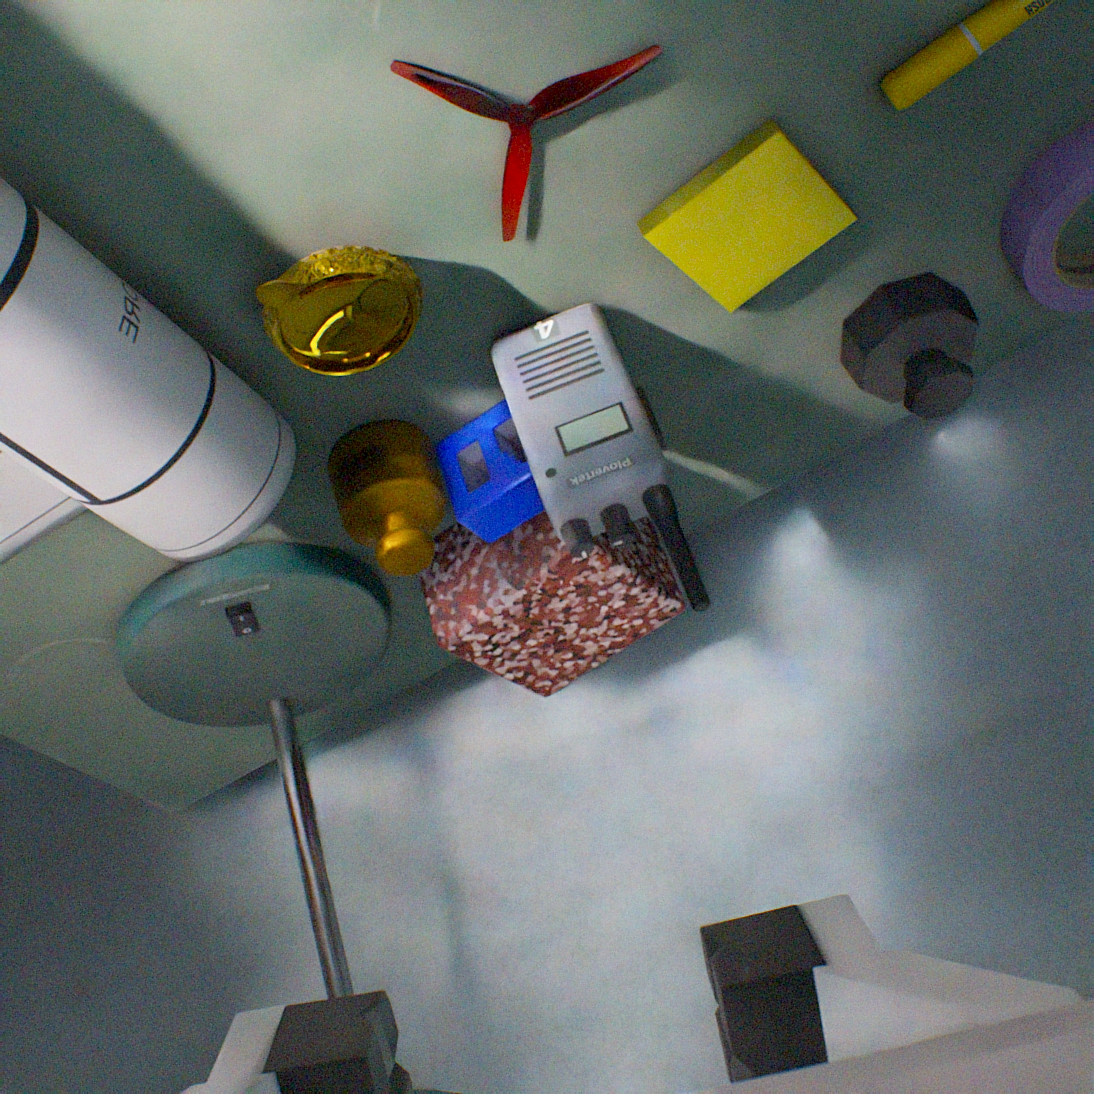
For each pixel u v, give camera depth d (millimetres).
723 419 776
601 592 755
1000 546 800
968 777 751
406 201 605
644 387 739
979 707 765
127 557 734
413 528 681
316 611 771
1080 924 689
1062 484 798
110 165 550
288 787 794
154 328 569
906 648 800
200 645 766
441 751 919
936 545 820
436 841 890
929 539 823
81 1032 954
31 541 704
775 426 793
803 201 652
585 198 630
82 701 821
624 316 694
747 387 761
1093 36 630
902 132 647
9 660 773
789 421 793
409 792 916
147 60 519
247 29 521
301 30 528
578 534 619
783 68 601
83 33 503
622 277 674
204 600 740
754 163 626
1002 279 747
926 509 833
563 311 681
